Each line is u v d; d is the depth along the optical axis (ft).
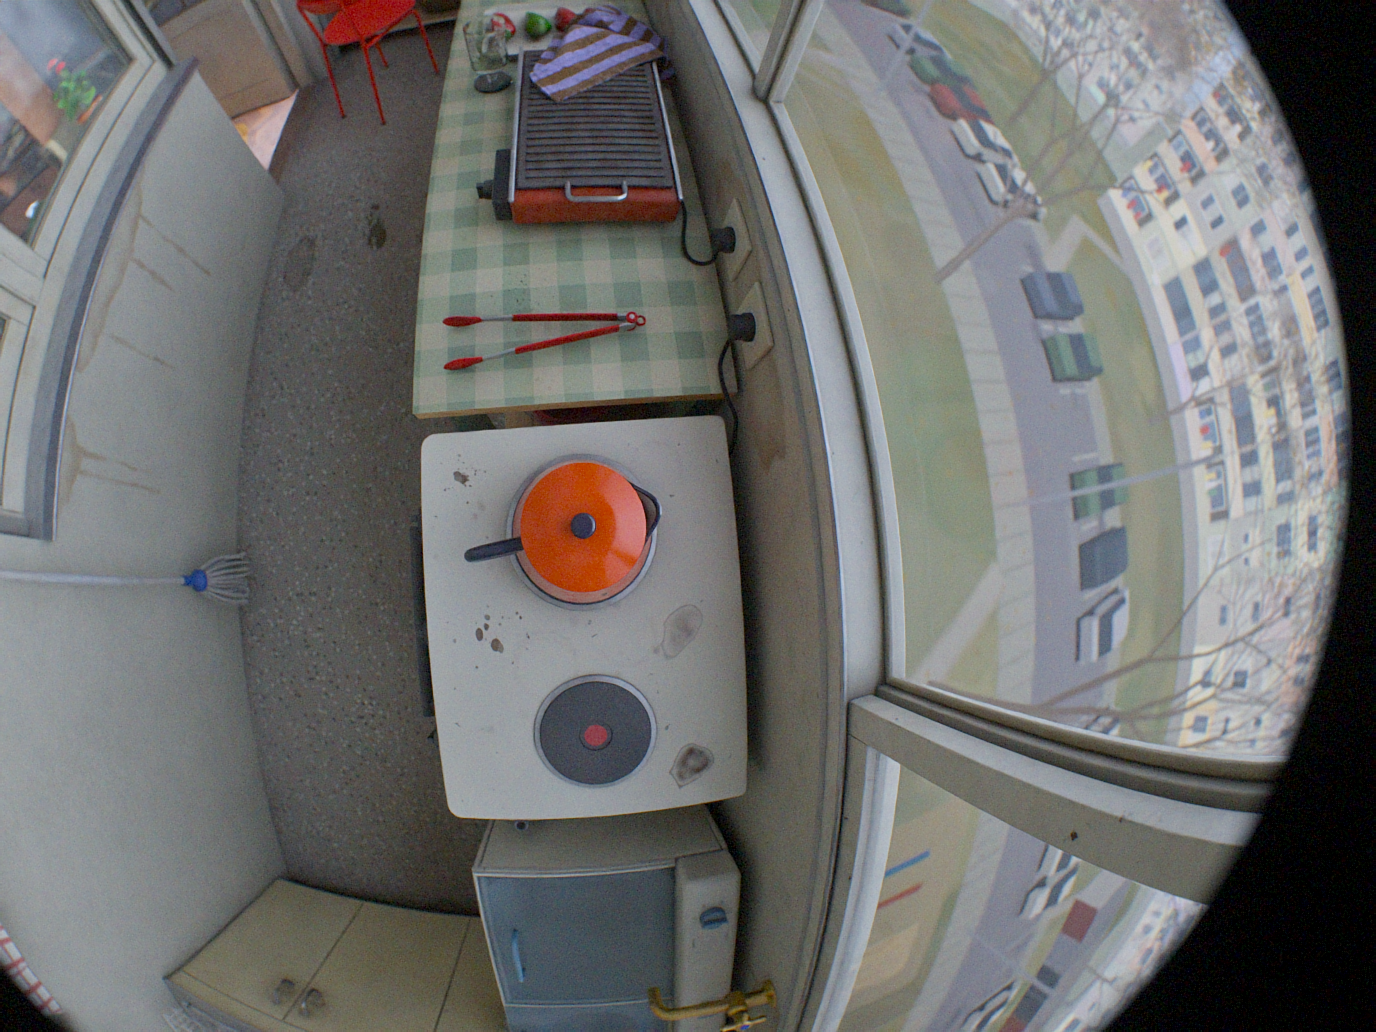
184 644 3.423
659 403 4.212
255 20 4.415
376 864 3.860
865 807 1.075
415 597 2.275
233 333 4.737
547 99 2.133
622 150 2.039
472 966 2.679
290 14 4.761
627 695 1.811
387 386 5.030
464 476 2.019
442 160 2.359
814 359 1.526
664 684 1.845
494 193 2.036
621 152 2.049
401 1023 1.741
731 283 2.125
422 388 2.075
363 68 6.284
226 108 5.853
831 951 0.949
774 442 1.802
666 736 1.795
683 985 1.453
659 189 2.031
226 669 4.002
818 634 1.433
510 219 2.162
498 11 2.677
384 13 4.634
